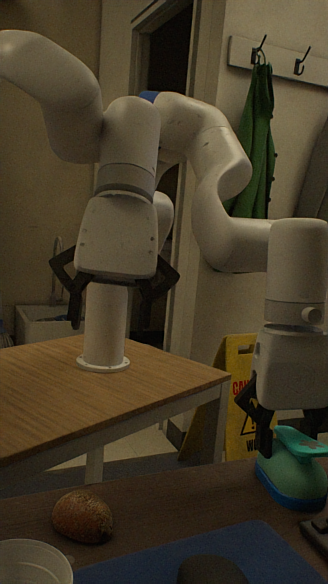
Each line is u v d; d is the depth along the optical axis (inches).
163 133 29.92
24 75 22.34
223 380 45.12
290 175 83.04
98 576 18.23
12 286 131.66
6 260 129.58
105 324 42.95
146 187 24.00
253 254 25.47
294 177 83.46
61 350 48.54
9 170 125.16
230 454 72.51
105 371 43.22
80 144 24.94
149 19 99.18
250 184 72.71
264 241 25.61
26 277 132.64
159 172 38.39
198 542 20.49
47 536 20.32
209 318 82.67
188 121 30.02
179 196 85.21
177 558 19.48
